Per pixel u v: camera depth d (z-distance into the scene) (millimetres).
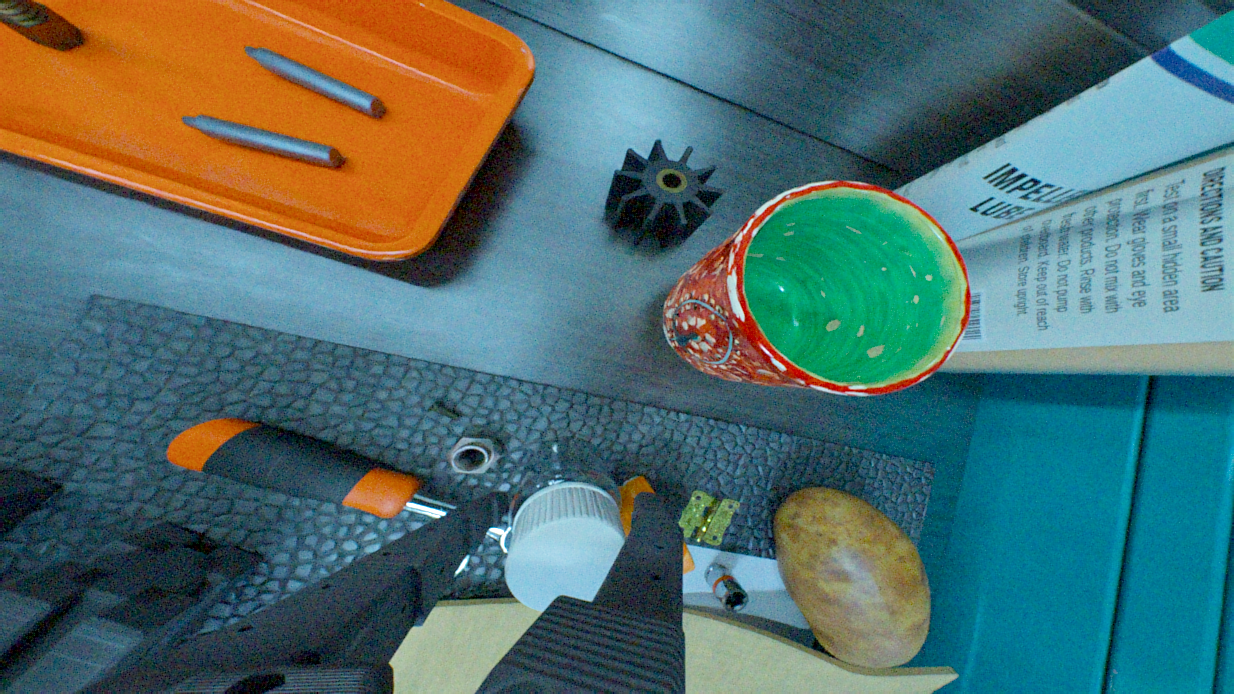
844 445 192
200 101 133
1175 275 107
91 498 120
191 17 134
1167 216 111
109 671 91
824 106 181
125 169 107
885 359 116
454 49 143
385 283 147
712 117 188
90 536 120
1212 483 146
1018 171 95
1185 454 154
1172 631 142
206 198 111
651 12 153
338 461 126
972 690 188
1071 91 149
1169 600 145
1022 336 142
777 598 176
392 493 127
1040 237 141
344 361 140
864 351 129
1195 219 105
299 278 140
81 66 126
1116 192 124
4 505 107
